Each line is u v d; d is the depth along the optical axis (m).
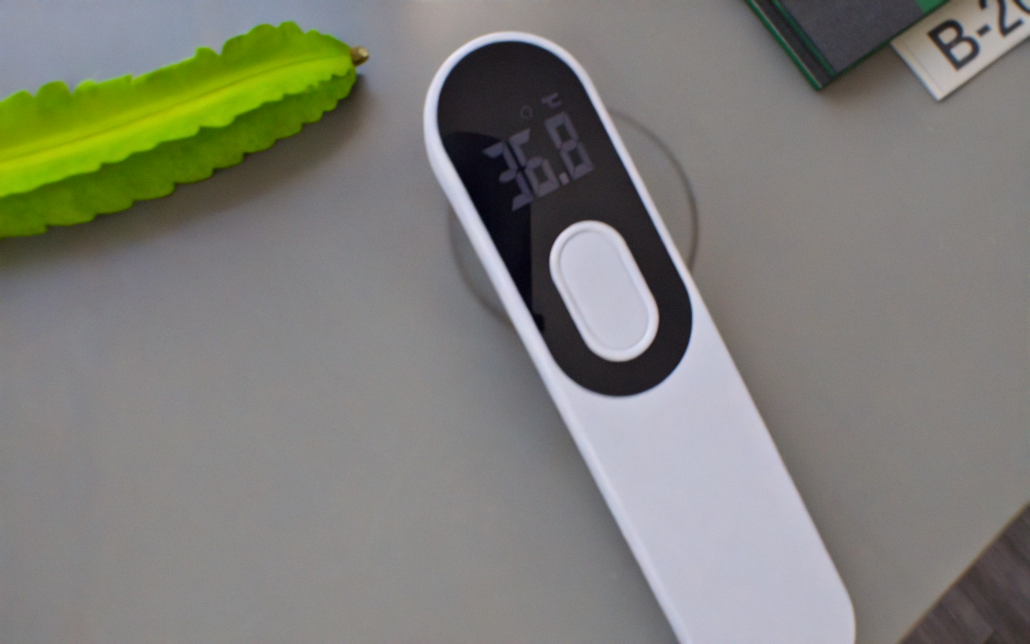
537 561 0.137
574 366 0.119
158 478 0.134
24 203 0.137
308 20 0.155
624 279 0.121
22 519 0.130
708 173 0.157
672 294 0.123
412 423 0.140
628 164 0.122
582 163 0.121
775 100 0.162
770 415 0.147
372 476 0.137
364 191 0.149
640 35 0.162
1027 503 0.149
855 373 0.151
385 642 0.132
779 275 0.154
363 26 0.156
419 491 0.138
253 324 0.141
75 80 0.148
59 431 0.134
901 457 0.148
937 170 0.162
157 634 0.128
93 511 0.131
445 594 0.134
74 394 0.135
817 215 0.157
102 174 0.137
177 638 0.128
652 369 0.121
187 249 0.143
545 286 0.119
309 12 0.156
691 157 0.157
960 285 0.157
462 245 0.148
